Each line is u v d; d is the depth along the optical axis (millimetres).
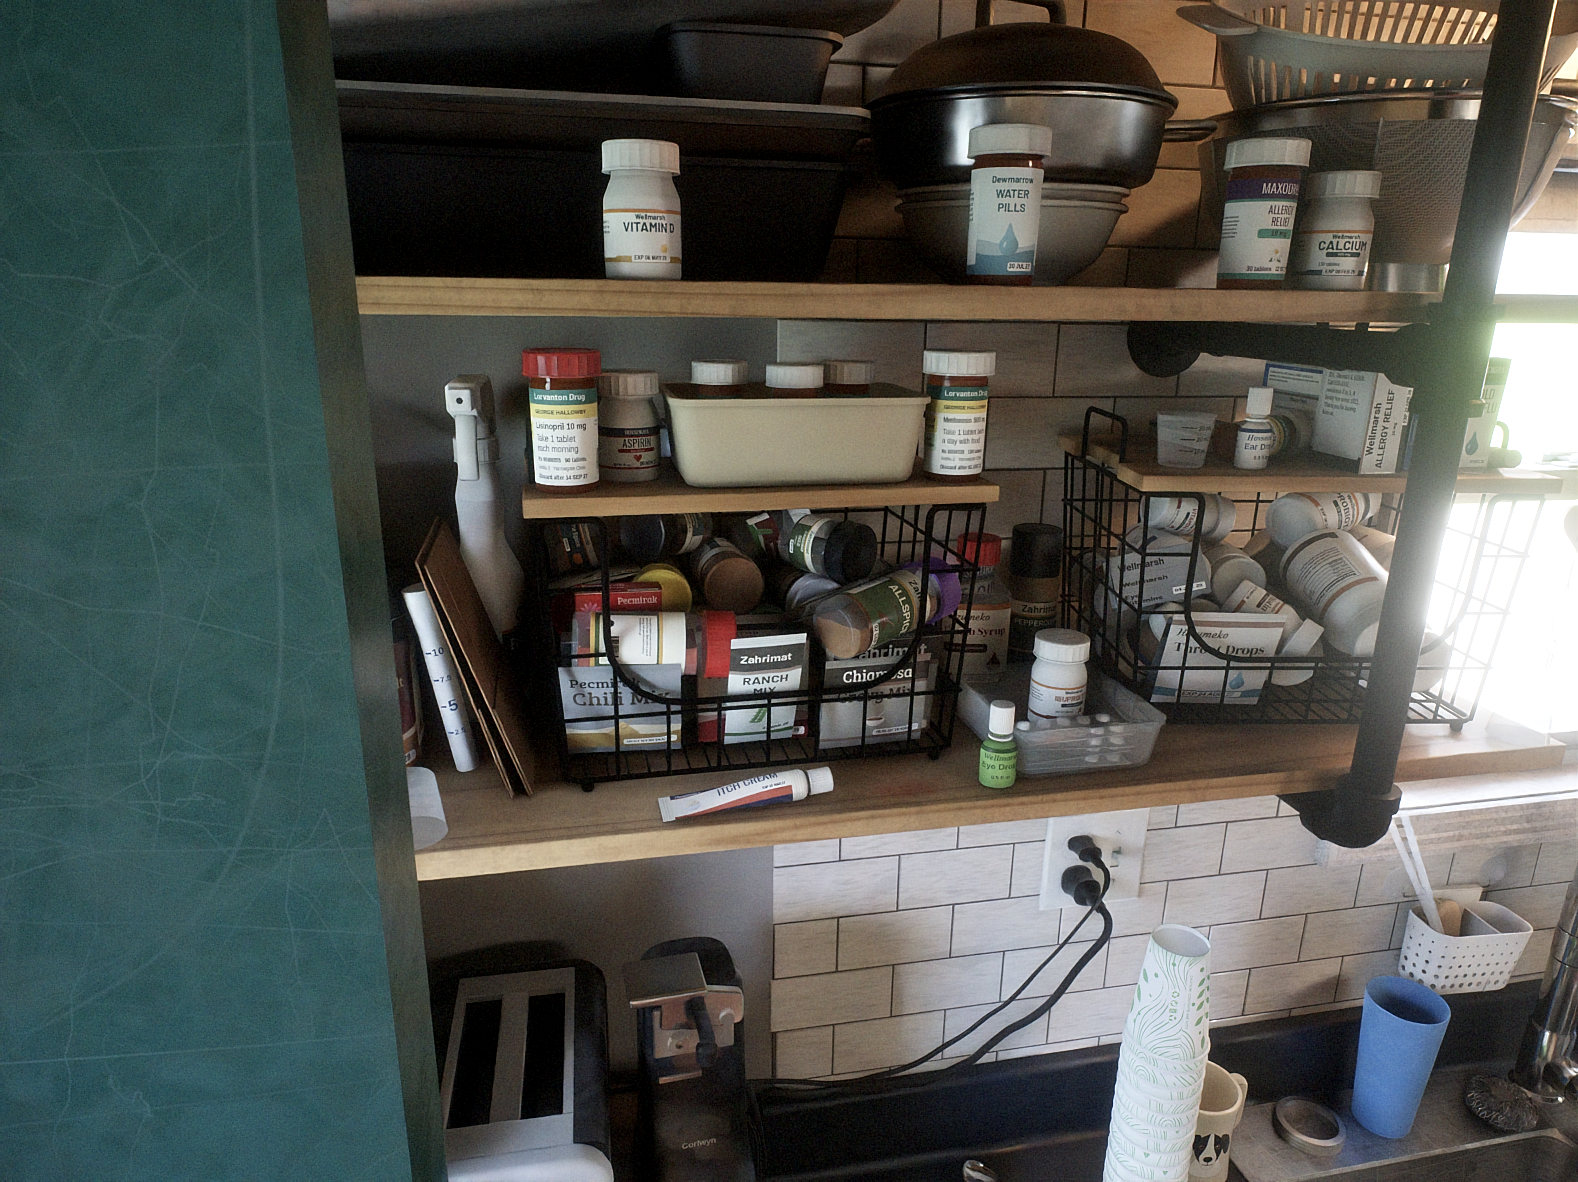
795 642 679
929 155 676
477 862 627
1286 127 689
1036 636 790
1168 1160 1009
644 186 543
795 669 698
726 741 742
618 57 660
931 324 891
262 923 240
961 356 663
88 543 209
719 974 843
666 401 696
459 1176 709
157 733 223
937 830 1045
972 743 777
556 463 629
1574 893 1164
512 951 984
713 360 703
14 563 208
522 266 605
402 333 805
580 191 592
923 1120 1123
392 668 269
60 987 236
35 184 190
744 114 592
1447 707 842
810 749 763
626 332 841
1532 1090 1228
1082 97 638
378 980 250
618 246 552
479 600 760
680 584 752
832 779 684
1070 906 1103
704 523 803
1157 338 919
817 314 574
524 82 698
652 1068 836
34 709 217
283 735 228
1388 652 687
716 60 595
